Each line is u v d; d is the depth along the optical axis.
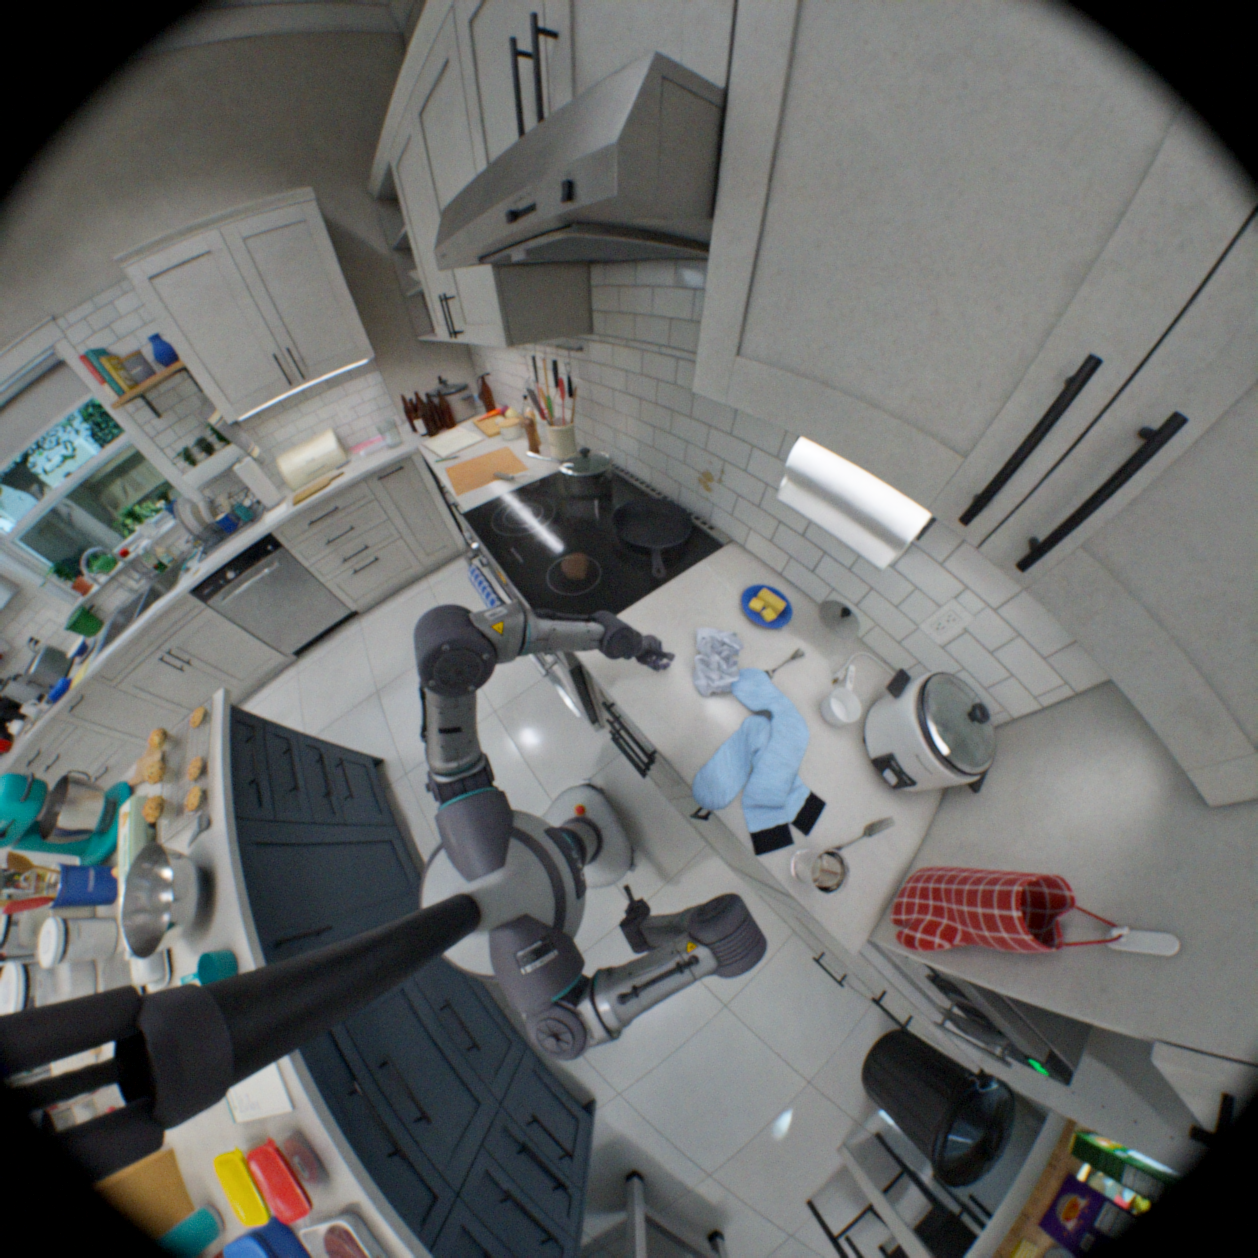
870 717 0.593
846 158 0.100
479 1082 0.439
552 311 0.683
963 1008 0.272
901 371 0.204
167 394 0.555
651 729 0.613
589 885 0.935
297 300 0.656
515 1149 0.310
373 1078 0.278
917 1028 0.417
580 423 1.181
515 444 1.299
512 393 1.471
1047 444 0.136
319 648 1.677
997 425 0.162
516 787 1.334
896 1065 0.524
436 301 0.846
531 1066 0.603
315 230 0.502
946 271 0.121
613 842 1.018
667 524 0.956
